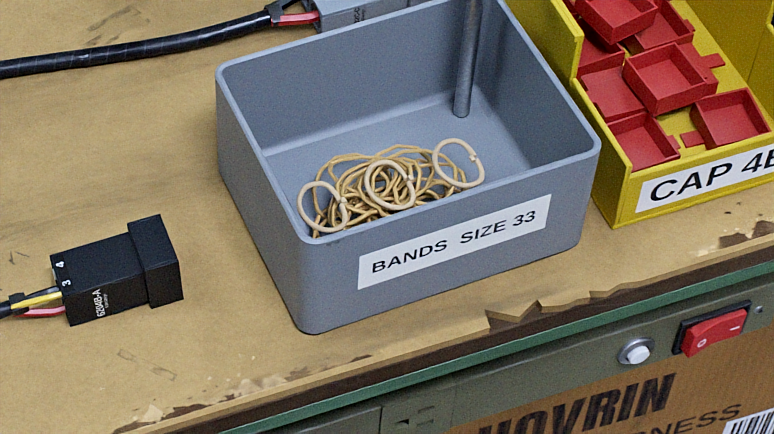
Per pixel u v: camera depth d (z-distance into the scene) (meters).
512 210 0.739
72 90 0.851
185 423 0.732
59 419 0.731
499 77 0.816
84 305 0.751
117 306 0.760
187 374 0.745
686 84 0.823
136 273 0.748
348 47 0.789
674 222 0.796
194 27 0.878
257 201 0.756
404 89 0.828
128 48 0.856
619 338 0.843
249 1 0.890
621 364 0.864
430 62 0.821
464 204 0.722
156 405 0.735
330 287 0.730
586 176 0.743
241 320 0.763
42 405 0.736
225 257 0.785
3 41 0.872
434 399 0.823
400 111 0.836
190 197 0.807
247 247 0.789
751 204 0.803
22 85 0.853
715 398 1.313
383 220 0.710
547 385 0.854
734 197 0.806
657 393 1.277
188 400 0.737
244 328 0.760
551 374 0.846
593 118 0.779
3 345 0.755
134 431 0.727
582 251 0.786
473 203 0.724
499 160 0.817
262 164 0.730
